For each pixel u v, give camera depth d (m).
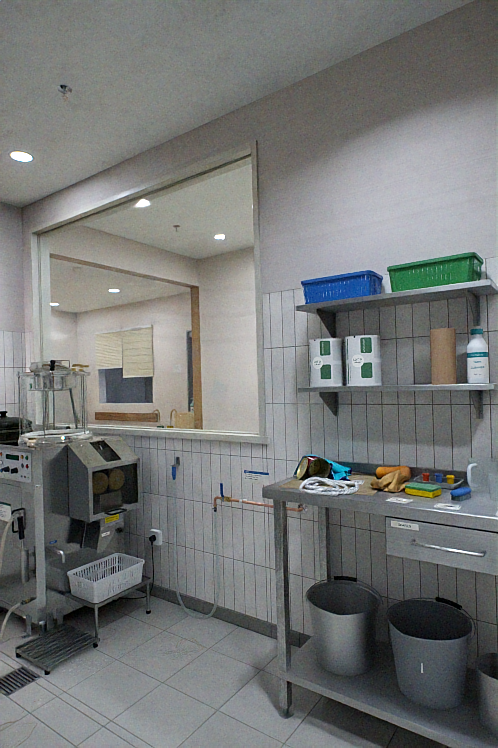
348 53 1.994
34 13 1.733
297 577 2.205
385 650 1.867
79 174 3.056
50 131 2.534
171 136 2.620
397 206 1.907
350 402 2.038
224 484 2.456
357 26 1.842
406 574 1.906
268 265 2.277
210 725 1.717
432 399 1.838
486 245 1.718
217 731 1.687
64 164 2.913
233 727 1.704
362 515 2.013
